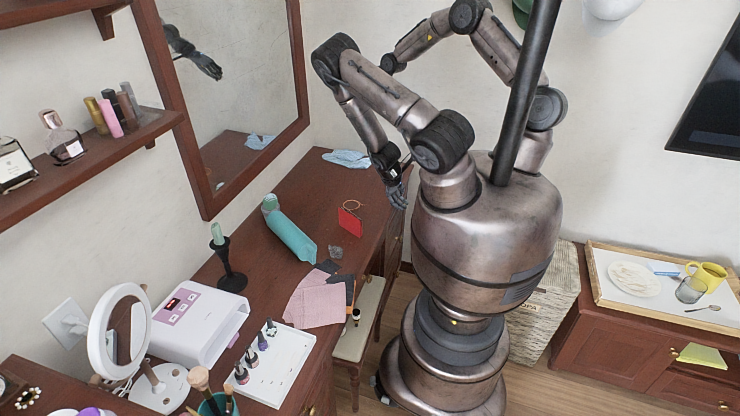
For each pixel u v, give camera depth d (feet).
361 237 4.623
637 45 4.266
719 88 4.096
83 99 2.526
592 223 5.690
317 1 5.087
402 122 2.807
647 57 4.301
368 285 5.364
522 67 2.659
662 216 5.296
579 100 4.774
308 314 3.682
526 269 3.174
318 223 4.811
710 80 4.080
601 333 5.089
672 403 5.650
